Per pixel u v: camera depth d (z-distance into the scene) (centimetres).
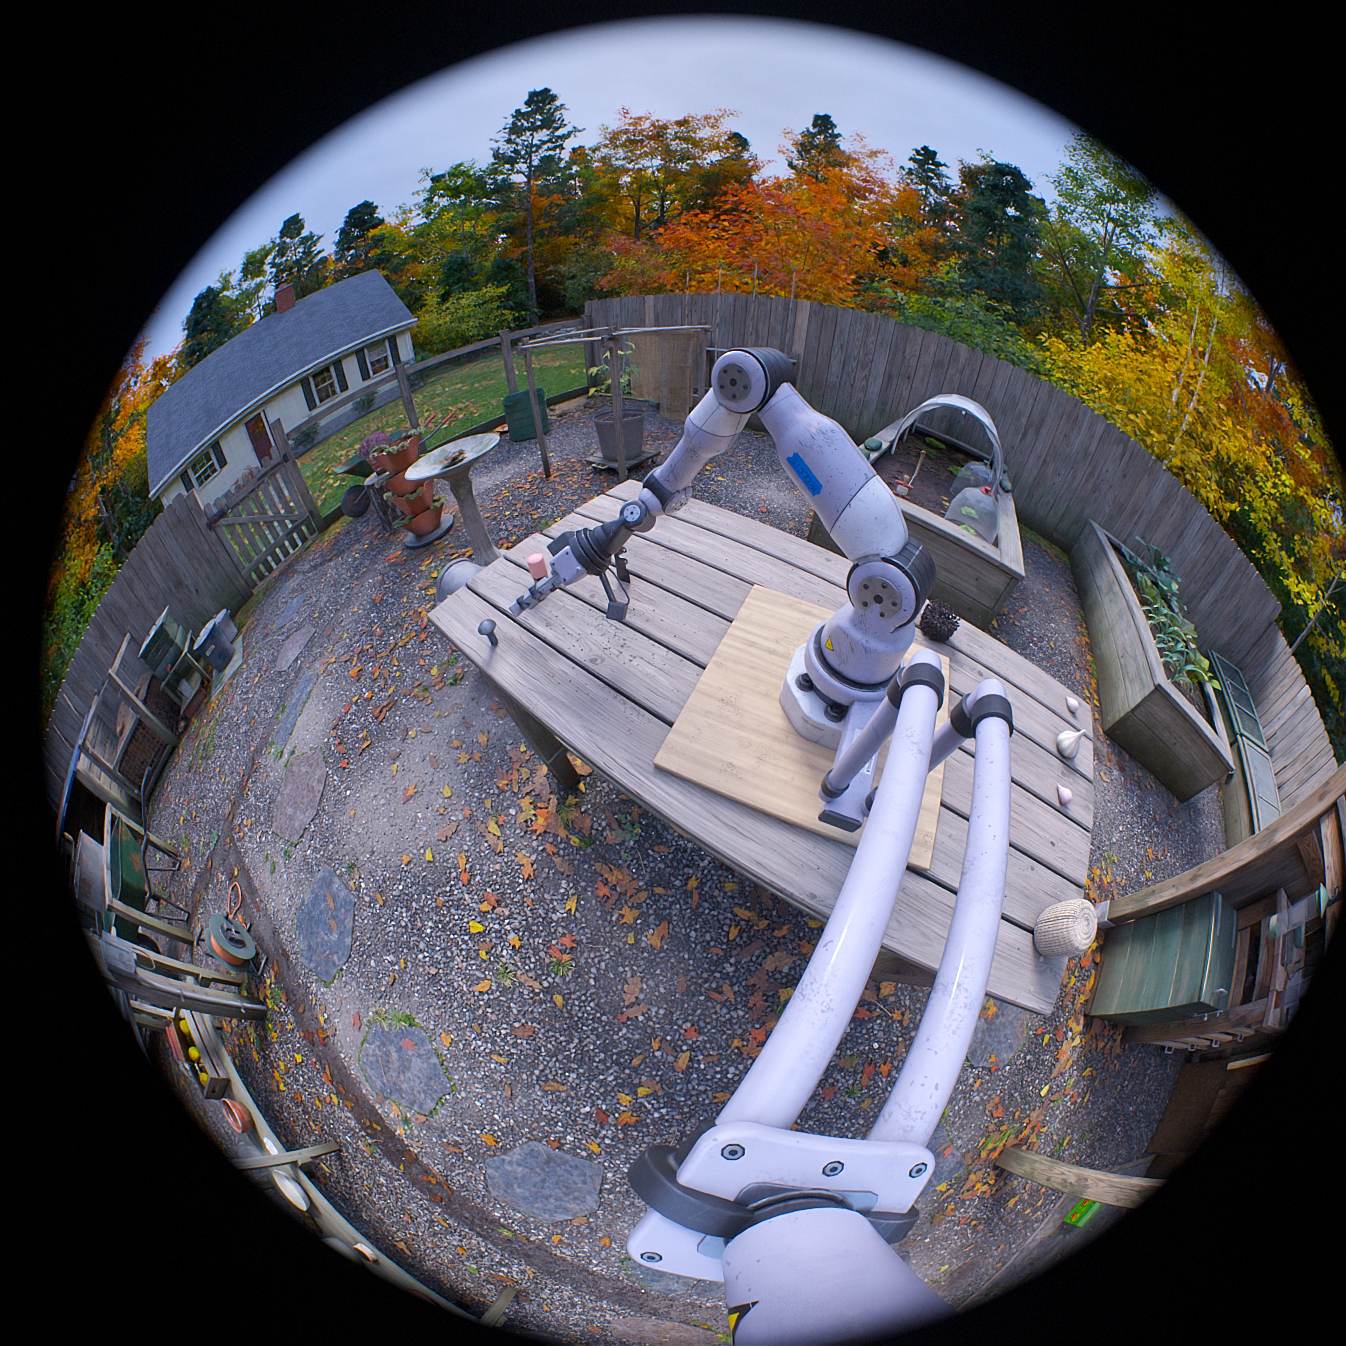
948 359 222.2
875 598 31.9
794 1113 5.3
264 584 207.4
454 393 631.1
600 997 87.9
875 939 8.7
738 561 69.1
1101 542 196.5
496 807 120.1
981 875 10.1
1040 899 34.3
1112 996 57.4
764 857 39.6
